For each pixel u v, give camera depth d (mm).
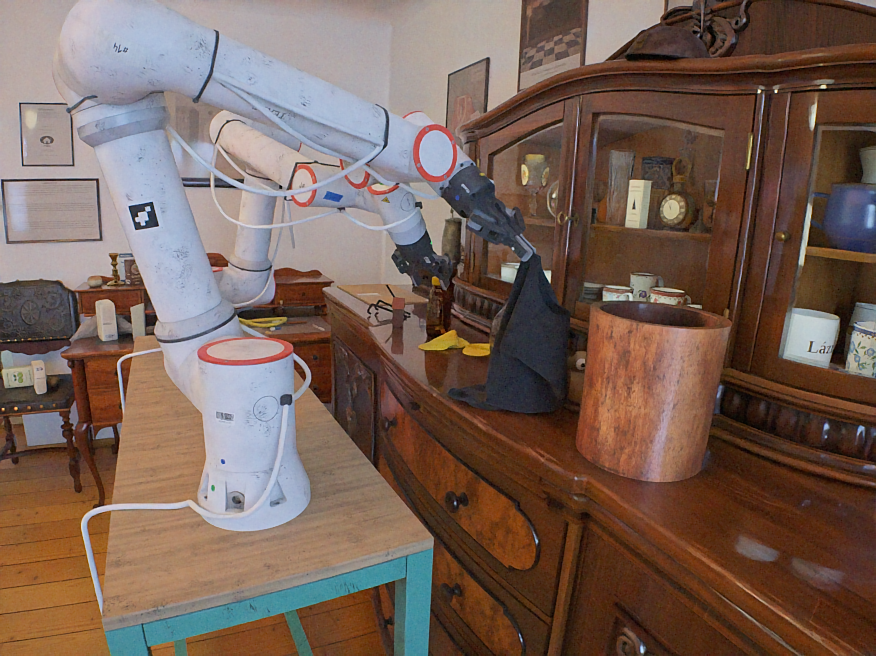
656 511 552
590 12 1442
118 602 475
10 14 2088
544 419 796
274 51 2654
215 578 525
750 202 679
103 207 2489
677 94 771
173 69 483
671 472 613
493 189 823
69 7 2192
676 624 539
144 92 522
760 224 679
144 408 948
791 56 588
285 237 2923
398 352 1123
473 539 862
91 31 446
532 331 766
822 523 523
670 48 736
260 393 595
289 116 576
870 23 766
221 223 2758
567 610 713
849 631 368
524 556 754
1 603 1554
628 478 623
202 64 494
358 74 2870
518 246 782
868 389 593
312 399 1043
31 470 2420
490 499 811
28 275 2406
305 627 1633
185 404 980
